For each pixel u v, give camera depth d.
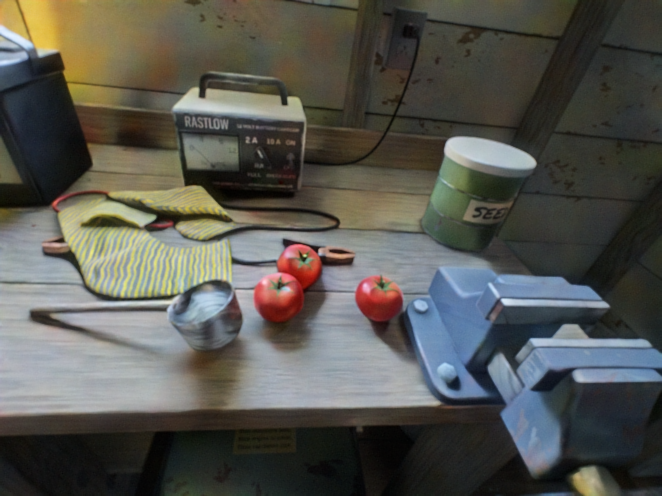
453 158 0.480
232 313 0.310
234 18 0.686
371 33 0.646
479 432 0.443
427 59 0.761
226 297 0.349
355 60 0.688
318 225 0.548
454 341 0.344
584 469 0.223
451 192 0.500
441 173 0.521
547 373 0.210
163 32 0.692
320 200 0.623
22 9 0.651
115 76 0.734
